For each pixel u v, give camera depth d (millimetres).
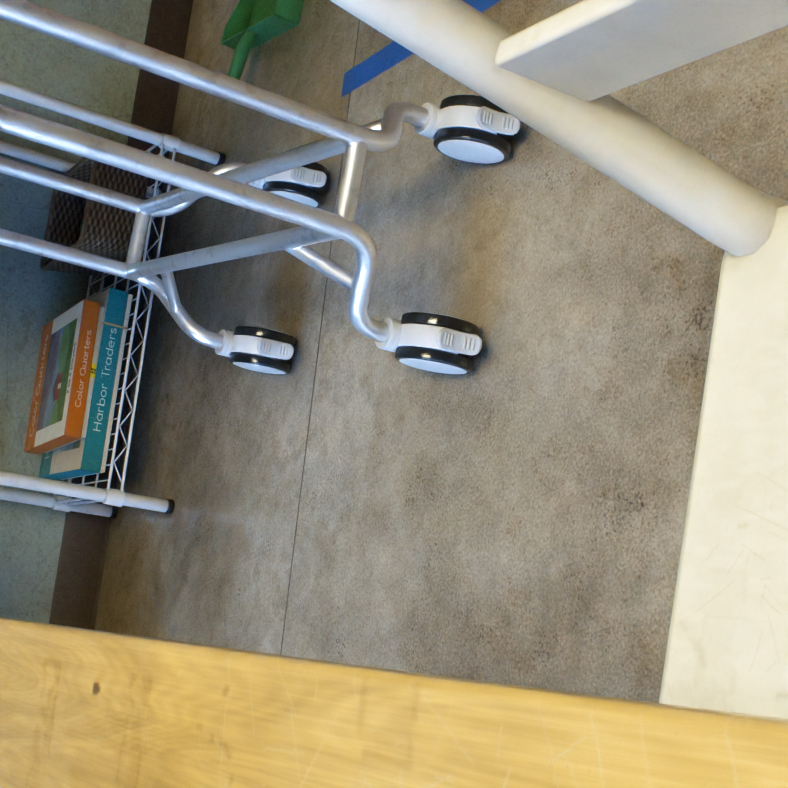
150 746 440
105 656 494
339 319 1963
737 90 1316
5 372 2560
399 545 1684
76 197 2617
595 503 1371
